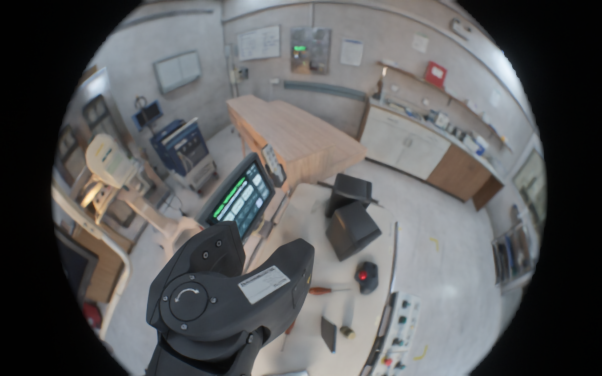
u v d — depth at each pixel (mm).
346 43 1254
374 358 242
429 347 489
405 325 292
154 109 868
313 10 941
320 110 2280
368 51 1236
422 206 1579
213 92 2065
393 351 233
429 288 923
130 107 795
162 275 59
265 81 2137
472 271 869
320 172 844
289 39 1423
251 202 479
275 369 228
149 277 883
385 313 348
